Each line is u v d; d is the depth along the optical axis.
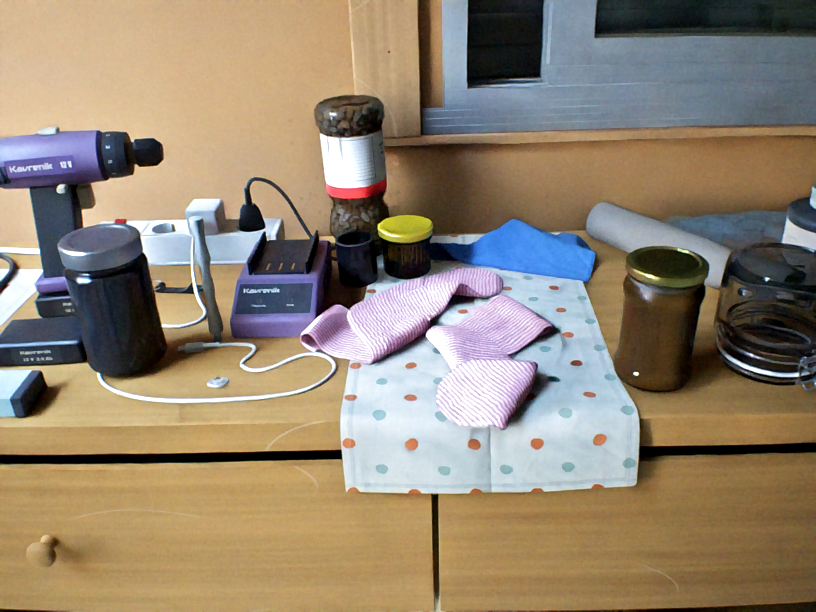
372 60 0.943
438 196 1.041
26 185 0.783
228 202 1.050
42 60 0.960
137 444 0.680
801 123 0.983
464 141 0.992
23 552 0.755
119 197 1.049
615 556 0.745
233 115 0.991
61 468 0.701
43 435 0.677
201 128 1.000
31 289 0.914
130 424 0.671
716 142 1.001
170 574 0.765
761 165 1.015
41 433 0.676
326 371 0.736
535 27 1.083
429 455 0.667
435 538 0.763
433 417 0.663
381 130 0.899
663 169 1.020
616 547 0.739
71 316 0.797
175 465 0.701
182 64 0.961
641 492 0.705
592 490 0.704
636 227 0.921
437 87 0.970
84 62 0.961
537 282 0.892
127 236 0.697
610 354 0.749
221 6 0.927
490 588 0.769
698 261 0.654
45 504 0.722
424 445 0.663
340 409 0.680
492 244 0.964
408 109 0.971
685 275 0.629
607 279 0.895
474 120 0.986
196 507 0.720
